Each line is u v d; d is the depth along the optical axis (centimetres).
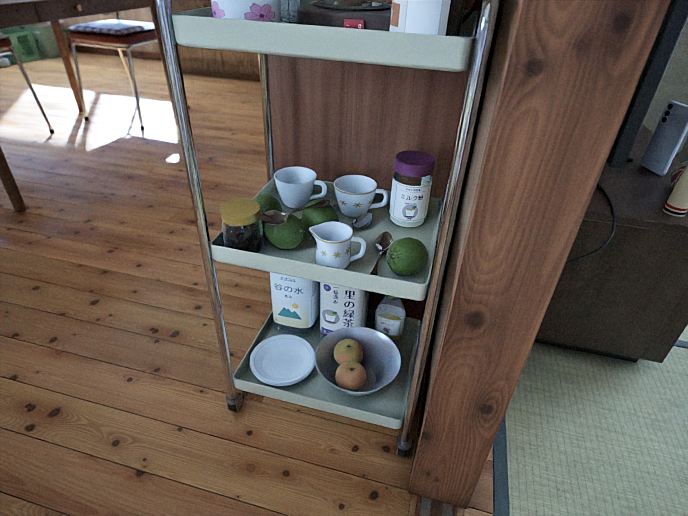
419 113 84.4
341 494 83.7
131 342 113.6
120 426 93.8
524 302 53.7
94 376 104.3
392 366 91.4
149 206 172.8
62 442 90.4
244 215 68.9
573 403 103.0
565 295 105.4
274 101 90.7
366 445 92.3
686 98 163.3
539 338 114.4
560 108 40.9
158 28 222.5
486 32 44.6
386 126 87.5
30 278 133.6
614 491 86.1
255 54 326.9
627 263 97.0
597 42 37.4
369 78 83.3
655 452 93.4
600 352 115.3
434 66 47.7
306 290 95.9
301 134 93.2
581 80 39.2
